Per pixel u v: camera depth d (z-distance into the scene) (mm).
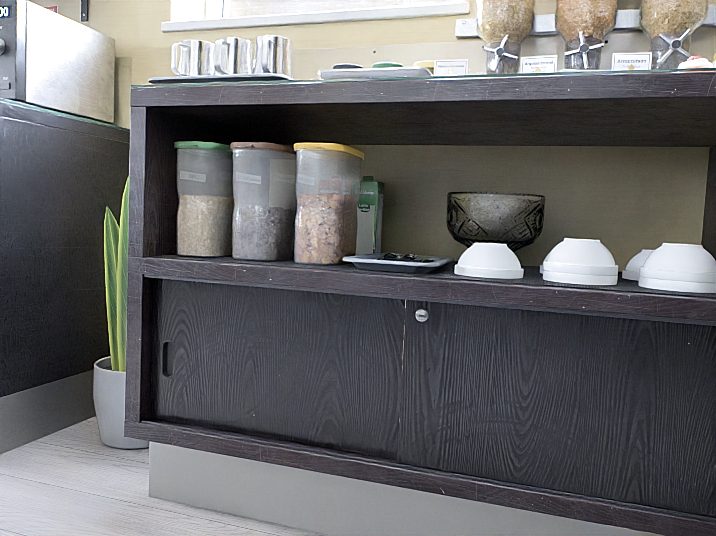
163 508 1304
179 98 1219
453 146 1630
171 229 1355
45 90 1649
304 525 1238
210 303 1262
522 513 1100
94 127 1782
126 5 1925
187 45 1307
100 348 1867
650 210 1490
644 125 1199
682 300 957
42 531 1189
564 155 1544
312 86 1130
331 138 1600
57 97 1689
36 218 1604
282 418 1224
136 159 1259
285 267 1191
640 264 1242
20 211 1555
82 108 1780
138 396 1290
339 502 1211
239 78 1224
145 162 1255
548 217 1565
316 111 1213
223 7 2056
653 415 990
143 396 1300
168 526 1230
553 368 1035
